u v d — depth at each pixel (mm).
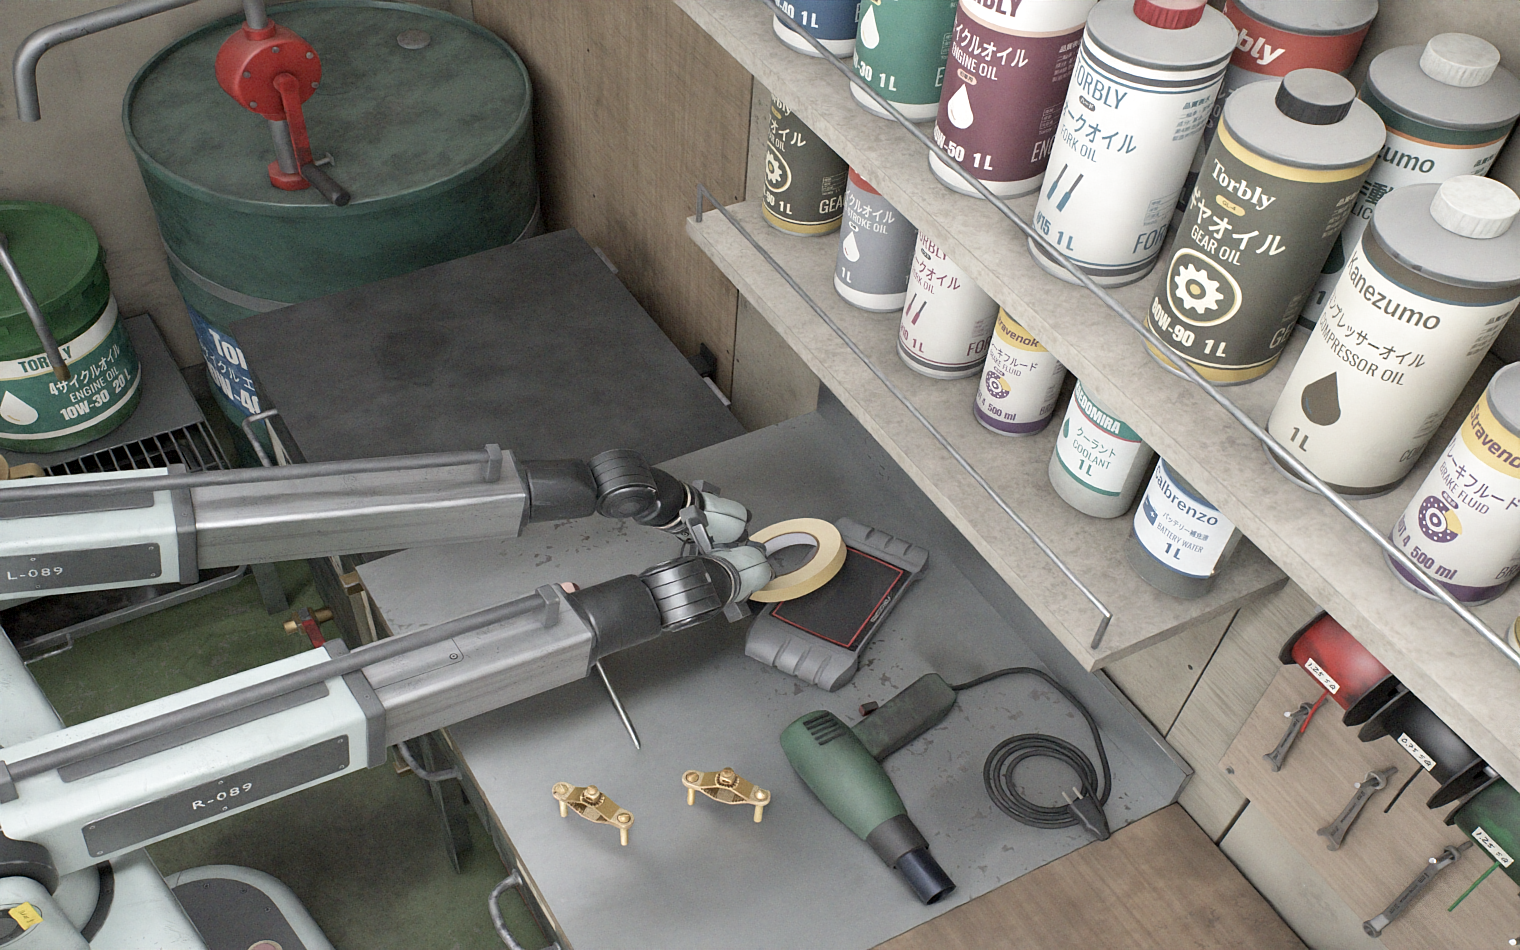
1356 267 827
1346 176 852
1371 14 949
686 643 1718
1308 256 902
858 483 1891
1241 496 925
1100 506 1314
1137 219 1002
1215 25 924
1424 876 1238
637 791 1589
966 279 1336
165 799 1146
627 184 2271
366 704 1209
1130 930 1504
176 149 2232
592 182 2396
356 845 2428
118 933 1211
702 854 1543
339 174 2207
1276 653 1361
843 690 1683
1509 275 781
